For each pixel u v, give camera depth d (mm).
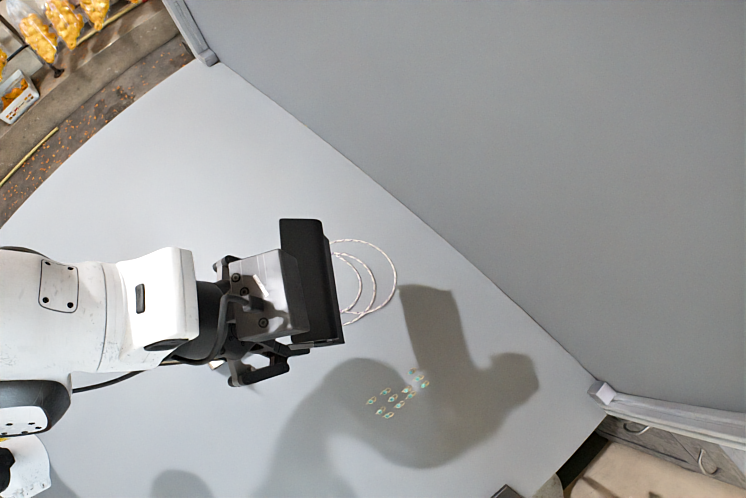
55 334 158
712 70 138
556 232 396
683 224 237
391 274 687
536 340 655
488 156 384
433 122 410
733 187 177
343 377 637
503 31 231
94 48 1580
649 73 172
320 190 731
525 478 585
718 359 299
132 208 722
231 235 705
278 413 617
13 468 473
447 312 669
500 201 441
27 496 528
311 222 411
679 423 396
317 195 728
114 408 608
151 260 198
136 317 191
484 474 589
